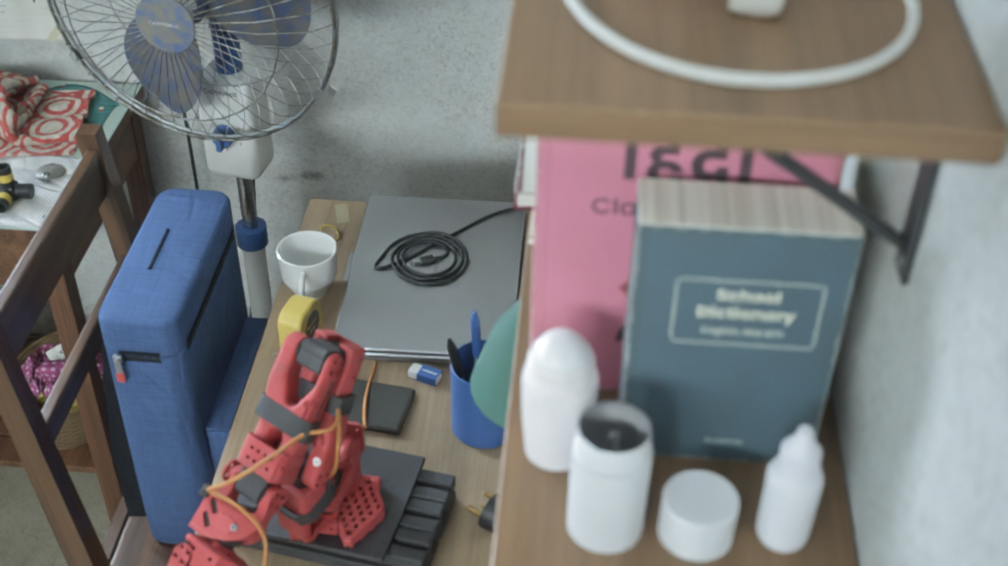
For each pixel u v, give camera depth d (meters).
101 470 2.172
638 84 0.559
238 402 1.658
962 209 0.600
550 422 0.779
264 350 1.594
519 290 1.694
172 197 1.675
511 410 0.854
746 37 0.595
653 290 0.737
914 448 0.657
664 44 0.588
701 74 0.560
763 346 0.757
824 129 0.540
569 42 0.588
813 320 0.742
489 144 2.201
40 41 2.142
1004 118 0.547
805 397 0.780
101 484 2.195
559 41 0.589
